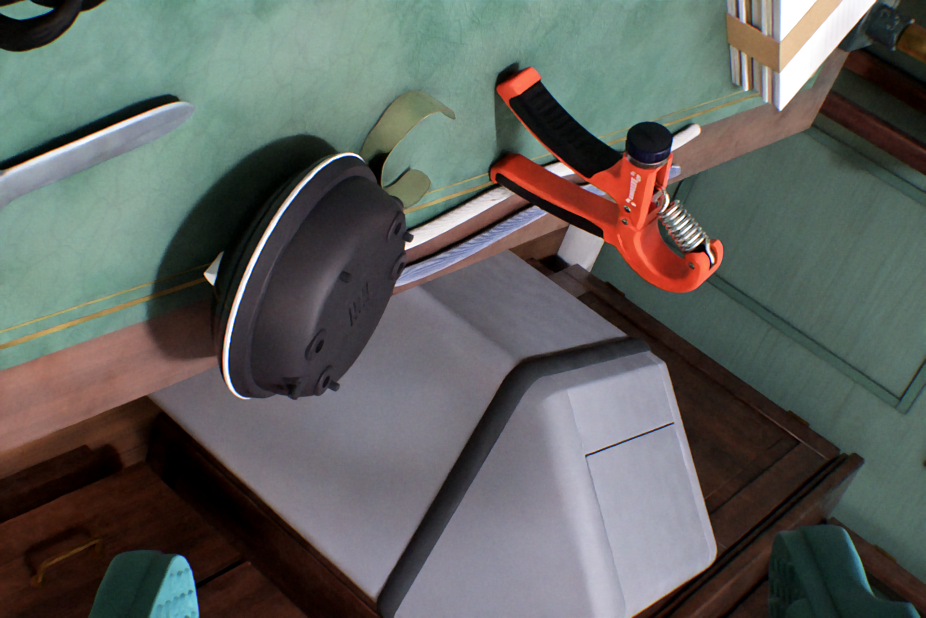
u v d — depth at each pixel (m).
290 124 0.640
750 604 2.424
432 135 0.748
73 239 0.570
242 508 2.089
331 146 0.678
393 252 0.664
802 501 2.478
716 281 2.864
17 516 1.873
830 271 2.707
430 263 0.823
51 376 0.615
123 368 0.655
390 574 1.635
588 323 1.782
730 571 2.251
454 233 0.842
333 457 1.668
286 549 2.050
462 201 0.823
